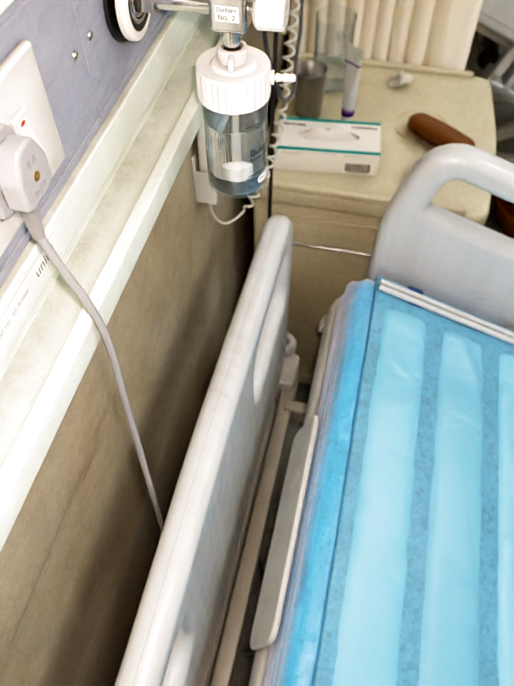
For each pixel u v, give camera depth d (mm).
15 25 372
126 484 941
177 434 1201
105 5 474
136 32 504
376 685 698
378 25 1462
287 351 1356
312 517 810
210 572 815
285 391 1346
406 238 1022
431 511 839
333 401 913
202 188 1017
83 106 472
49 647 756
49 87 421
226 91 511
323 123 1303
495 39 1687
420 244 1026
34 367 450
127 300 808
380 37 1480
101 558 888
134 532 1029
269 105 1531
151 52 578
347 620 727
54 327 471
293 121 1308
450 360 987
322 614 733
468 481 877
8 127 348
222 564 918
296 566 790
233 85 507
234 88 510
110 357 494
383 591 757
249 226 1554
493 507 875
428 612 763
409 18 1438
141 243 532
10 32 368
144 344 908
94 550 853
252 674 785
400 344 969
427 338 1001
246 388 841
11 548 614
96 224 537
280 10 470
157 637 622
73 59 446
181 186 948
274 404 1273
